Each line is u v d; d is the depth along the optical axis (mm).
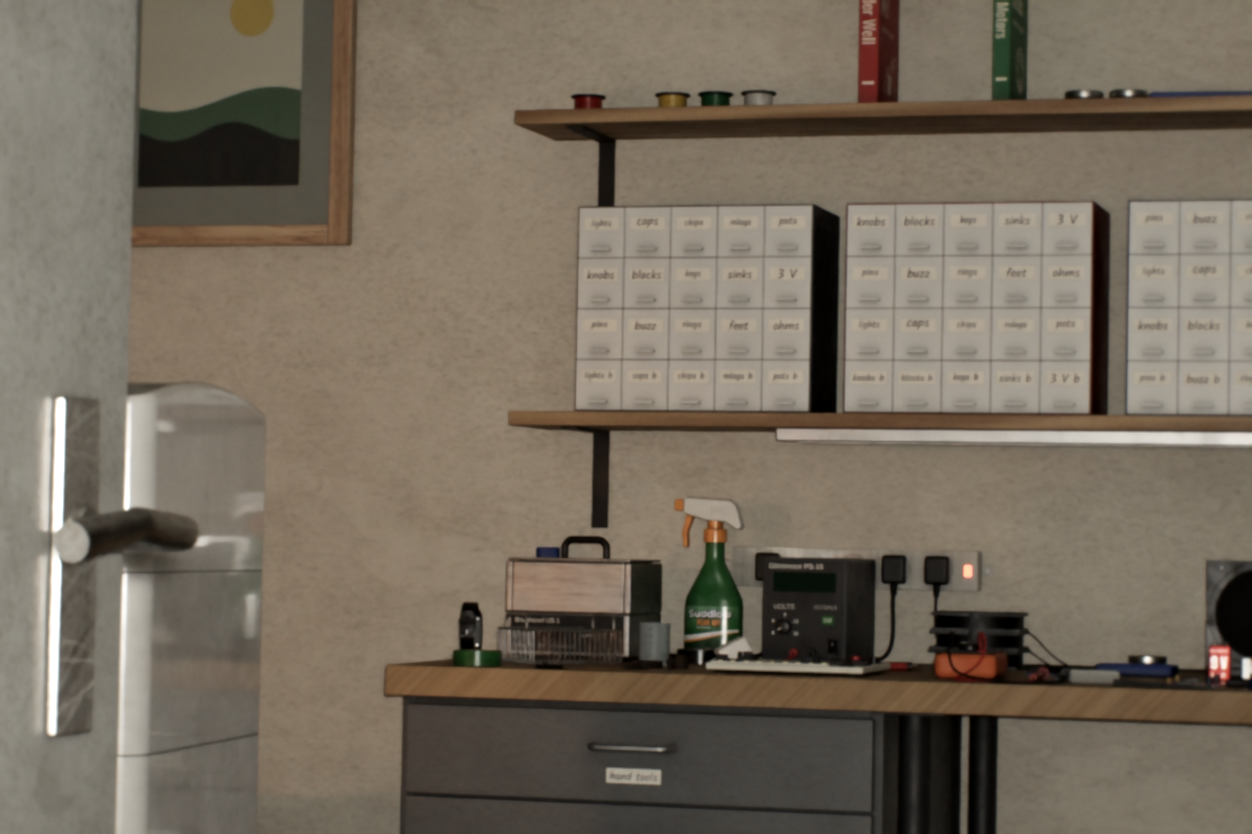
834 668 3922
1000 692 3795
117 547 1316
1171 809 4325
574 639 4133
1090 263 4208
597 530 4570
